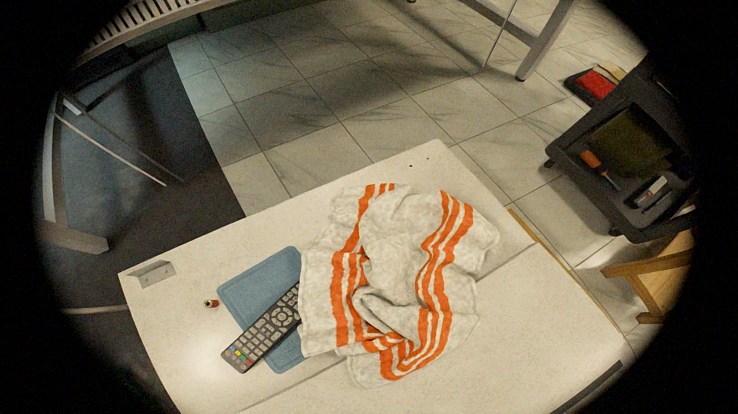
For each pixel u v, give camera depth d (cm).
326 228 50.2
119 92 113.7
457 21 134.3
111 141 102.0
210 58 121.5
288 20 133.6
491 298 43.4
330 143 101.1
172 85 114.4
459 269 46.2
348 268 45.1
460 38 127.9
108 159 98.4
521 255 46.3
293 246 49.1
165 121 105.7
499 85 114.5
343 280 43.6
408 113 107.2
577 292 43.6
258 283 46.4
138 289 45.7
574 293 43.5
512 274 45.0
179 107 108.8
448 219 44.5
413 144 101.1
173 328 43.1
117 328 73.3
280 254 48.5
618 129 73.9
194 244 49.4
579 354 39.3
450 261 43.8
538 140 102.6
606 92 108.1
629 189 79.5
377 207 45.9
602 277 81.0
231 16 120.2
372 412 36.4
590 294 78.8
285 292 45.8
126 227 87.0
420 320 37.0
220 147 100.3
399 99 110.2
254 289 46.0
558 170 97.1
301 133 102.9
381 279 41.1
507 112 108.1
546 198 92.4
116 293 77.8
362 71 116.9
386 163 56.7
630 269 70.3
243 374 40.5
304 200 53.2
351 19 133.7
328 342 38.6
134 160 98.1
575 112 109.2
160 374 39.8
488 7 104.7
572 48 128.3
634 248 84.8
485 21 135.2
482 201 53.3
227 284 46.2
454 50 123.8
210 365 40.9
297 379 40.4
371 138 102.1
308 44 124.8
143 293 45.4
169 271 47.0
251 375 40.5
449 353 40.0
